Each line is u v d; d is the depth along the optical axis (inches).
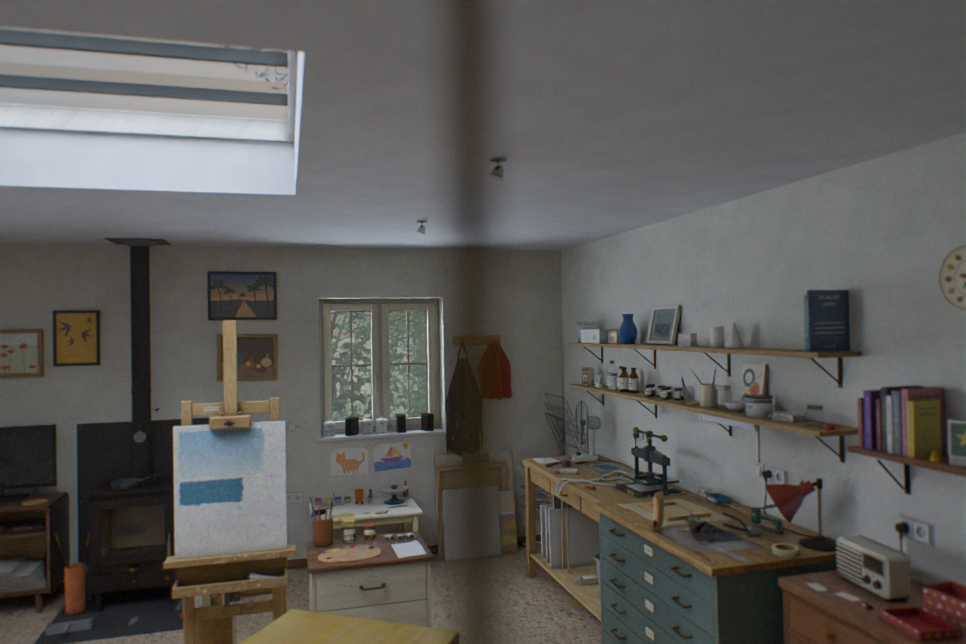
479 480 7.01
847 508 118.58
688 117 87.99
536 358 237.82
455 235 7.11
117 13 56.78
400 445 225.12
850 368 117.54
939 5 57.84
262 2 55.30
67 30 59.79
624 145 101.16
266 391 214.58
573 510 194.76
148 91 110.31
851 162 114.42
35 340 197.64
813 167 117.65
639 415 188.33
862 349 115.03
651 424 182.18
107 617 180.46
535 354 237.75
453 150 7.12
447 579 204.08
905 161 106.59
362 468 221.82
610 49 65.89
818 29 62.18
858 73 73.39
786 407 132.76
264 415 214.32
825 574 108.37
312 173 115.80
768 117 88.57
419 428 233.84
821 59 69.30
